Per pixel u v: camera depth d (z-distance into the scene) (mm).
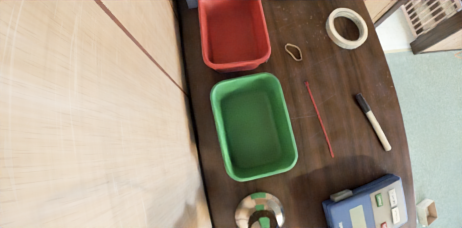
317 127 423
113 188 116
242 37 446
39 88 71
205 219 353
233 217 398
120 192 122
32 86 67
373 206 357
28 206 54
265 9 461
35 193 59
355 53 446
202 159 414
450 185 1711
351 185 405
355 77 438
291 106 429
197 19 457
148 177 171
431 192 1708
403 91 1860
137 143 164
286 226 395
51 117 77
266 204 381
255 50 441
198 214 313
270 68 440
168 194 208
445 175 1729
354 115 426
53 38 82
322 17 459
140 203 145
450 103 1843
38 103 70
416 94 1856
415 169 1747
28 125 63
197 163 396
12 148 53
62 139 82
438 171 1738
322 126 422
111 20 145
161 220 174
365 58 444
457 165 1741
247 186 407
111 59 141
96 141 109
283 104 358
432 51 1870
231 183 408
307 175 409
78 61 102
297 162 413
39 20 71
